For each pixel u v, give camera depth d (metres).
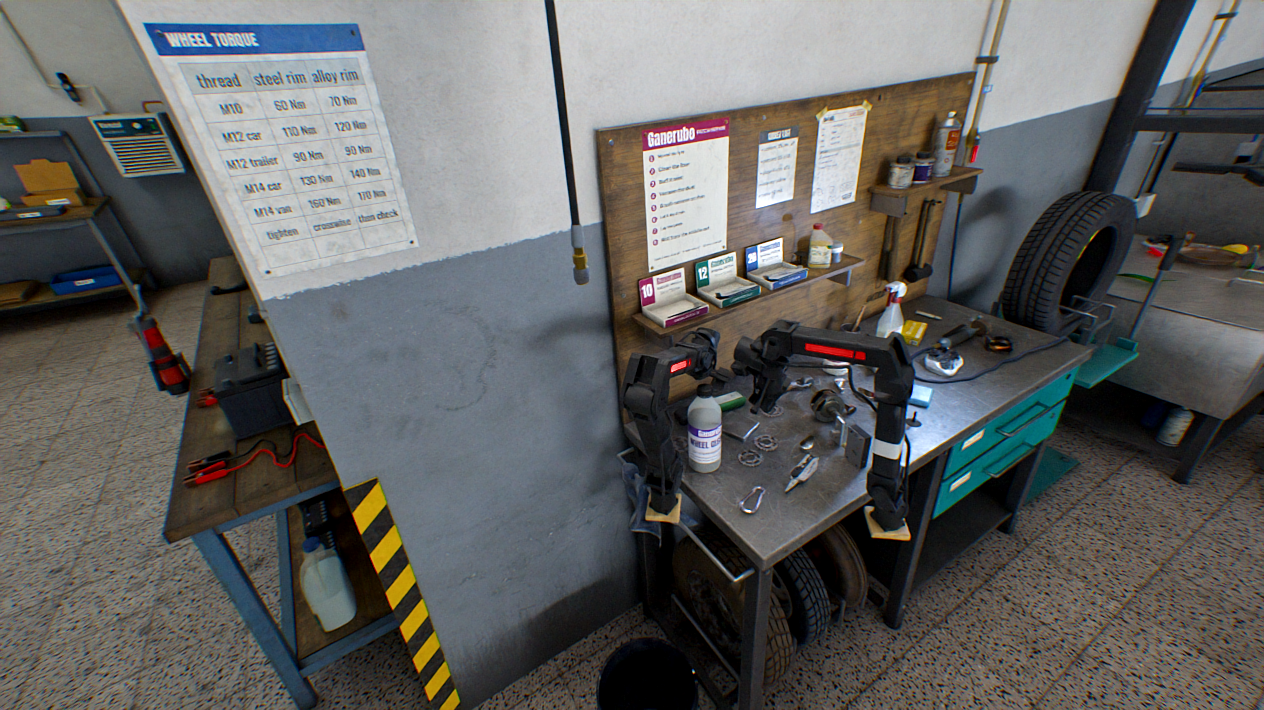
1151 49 2.455
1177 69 2.794
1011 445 1.846
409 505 1.377
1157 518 2.331
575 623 1.927
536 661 1.889
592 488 1.711
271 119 0.939
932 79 1.792
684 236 1.482
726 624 1.827
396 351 1.207
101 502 2.789
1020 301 2.109
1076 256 1.980
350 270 1.094
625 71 1.244
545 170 1.232
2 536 2.649
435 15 1.008
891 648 1.896
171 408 3.492
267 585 2.278
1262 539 2.239
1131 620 1.961
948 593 2.064
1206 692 1.772
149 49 0.840
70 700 1.959
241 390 1.643
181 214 5.226
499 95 1.119
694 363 1.269
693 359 1.258
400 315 1.181
